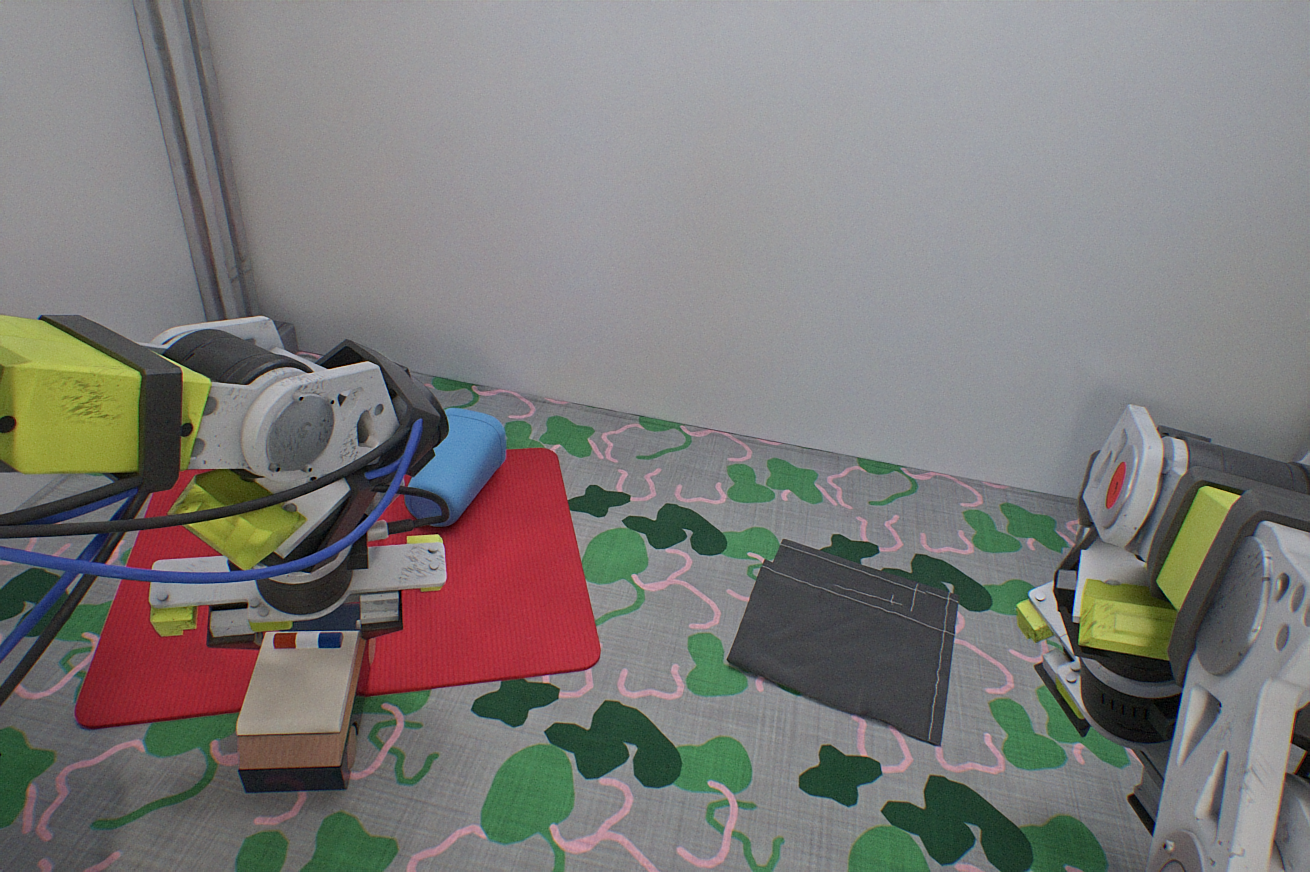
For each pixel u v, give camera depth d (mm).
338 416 403
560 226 832
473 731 601
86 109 729
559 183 809
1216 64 652
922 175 739
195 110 800
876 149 735
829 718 637
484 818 550
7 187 670
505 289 883
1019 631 726
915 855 556
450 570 718
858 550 790
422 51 767
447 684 627
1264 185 690
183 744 573
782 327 844
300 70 799
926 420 868
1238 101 662
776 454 901
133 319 828
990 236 756
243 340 401
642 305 862
